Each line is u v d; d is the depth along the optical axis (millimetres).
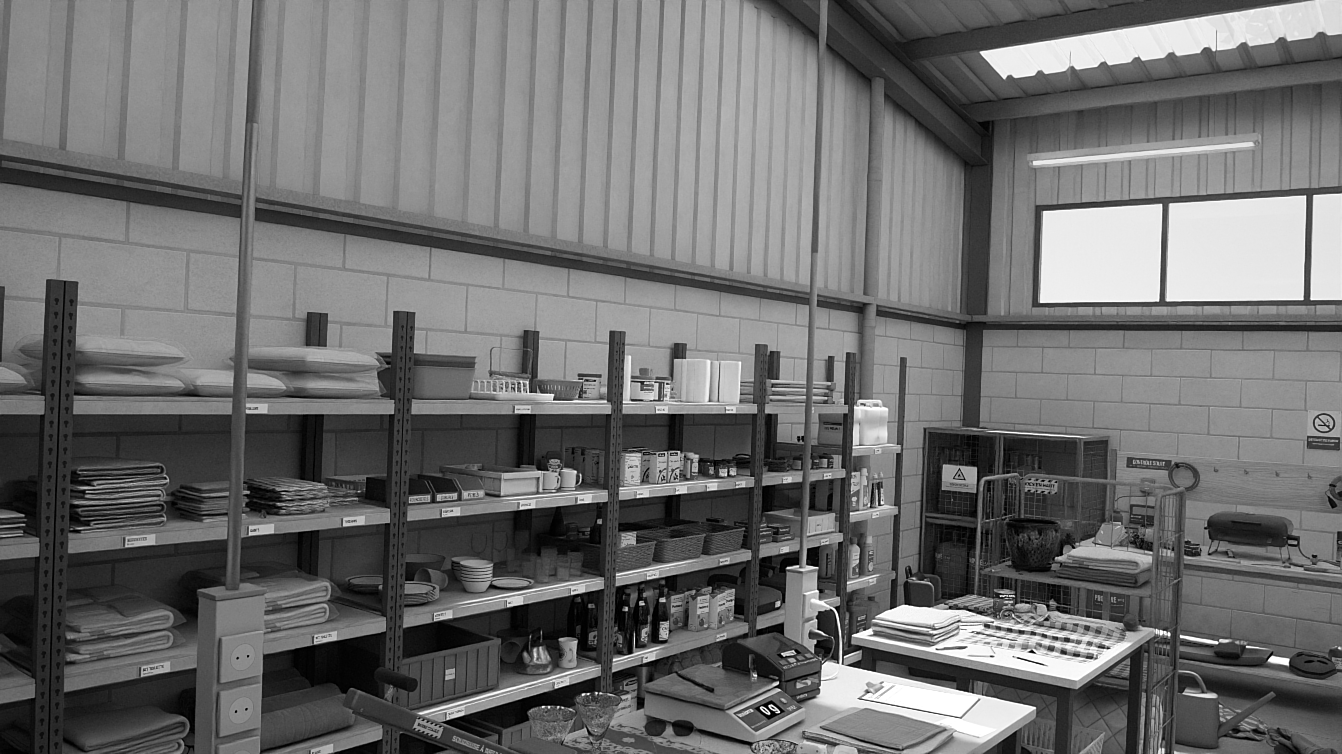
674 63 6168
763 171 6942
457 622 4919
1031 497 8403
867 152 8120
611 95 5760
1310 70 7563
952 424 9366
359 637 4279
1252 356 8049
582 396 5189
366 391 3821
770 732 2774
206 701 1917
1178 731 5547
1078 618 4396
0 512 2932
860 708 3023
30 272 3423
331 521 3656
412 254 4657
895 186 8463
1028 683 3603
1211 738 5478
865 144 8045
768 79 6960
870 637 3971
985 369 9375
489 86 5047
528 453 5176
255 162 1966
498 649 4360
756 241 6899
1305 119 7906
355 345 4437
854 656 6725
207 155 3946
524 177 5277
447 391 4157
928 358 8926
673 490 5185
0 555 2824
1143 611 8484
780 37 7063
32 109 3455
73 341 2961
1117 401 8665
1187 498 7096
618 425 4844
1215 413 8200
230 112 4020
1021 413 9161
